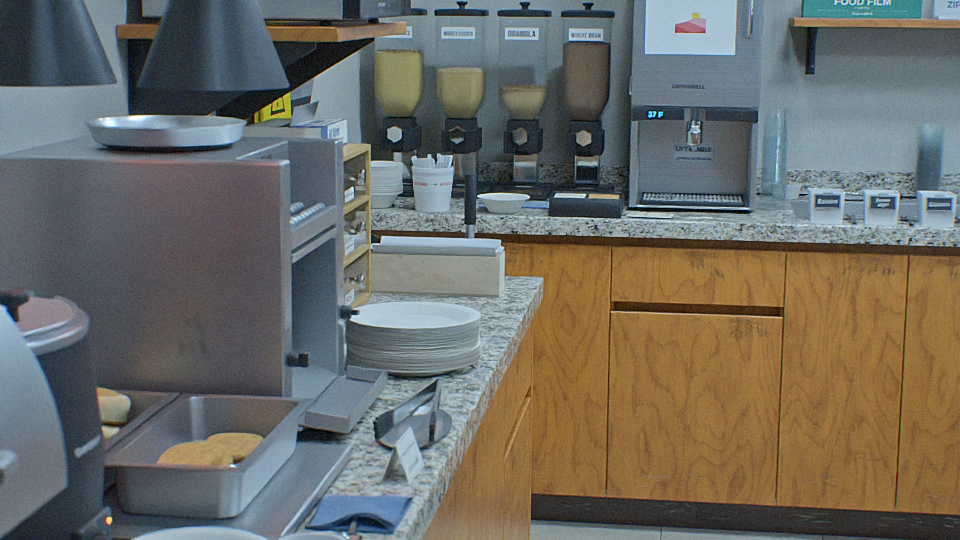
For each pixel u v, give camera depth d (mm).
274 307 2096
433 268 3254
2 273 2137
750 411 4457
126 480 1792
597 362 4492
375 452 2138
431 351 2526
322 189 2396
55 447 1311
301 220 2252
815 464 4458
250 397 2075
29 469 1259
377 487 1986
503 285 3314
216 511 1786
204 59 1779
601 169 5040
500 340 2839
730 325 4426
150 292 2115
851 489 4456
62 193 2108
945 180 4908
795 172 4963
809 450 4454
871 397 4407
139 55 2869
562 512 4649
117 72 2815
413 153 4975
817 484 4466
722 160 4721
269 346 2105
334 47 3357
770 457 4471
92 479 1562
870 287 4359
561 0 4993
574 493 4562
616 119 5031
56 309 1598
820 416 4434
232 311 2104
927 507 4436
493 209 4478
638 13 4457
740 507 4577
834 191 4422
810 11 4711
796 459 4462
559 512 4650
